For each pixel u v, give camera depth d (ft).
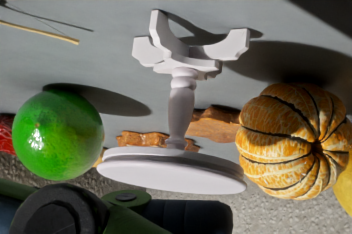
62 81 1.448
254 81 1.295
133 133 1.809
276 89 1.224
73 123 1.416
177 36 1.122
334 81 1.239
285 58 1.158
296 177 1.190
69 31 1.159
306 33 1.044
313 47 1.095
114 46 1.203
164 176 1.021
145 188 2.632
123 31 1.129
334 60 1.139
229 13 1.008
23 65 1.373
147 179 1.065
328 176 1.217
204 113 1.467
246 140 1.216
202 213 0.684
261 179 1.214
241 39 1.050
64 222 0.480
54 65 1.348
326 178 1.215
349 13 1.049
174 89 1.072
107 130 1.836
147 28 1.104
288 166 1.183
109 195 0.717
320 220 2.129
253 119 1.205
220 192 1.101
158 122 1.686
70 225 0.478
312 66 1.179
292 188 1.207
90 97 1.542
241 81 1.304
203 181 1.022
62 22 1.123
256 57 1.170
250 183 2.330
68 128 1.408
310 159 1.192
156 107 1.555
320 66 1.174
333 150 1.211
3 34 1.212
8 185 0.530
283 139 1.177
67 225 0.479
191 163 0.972
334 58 1.130
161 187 1.125
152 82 1.378
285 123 1.173
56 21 1.122
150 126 1.735
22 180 2.280
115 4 1.027
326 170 1.210
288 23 1.017
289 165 1.183
